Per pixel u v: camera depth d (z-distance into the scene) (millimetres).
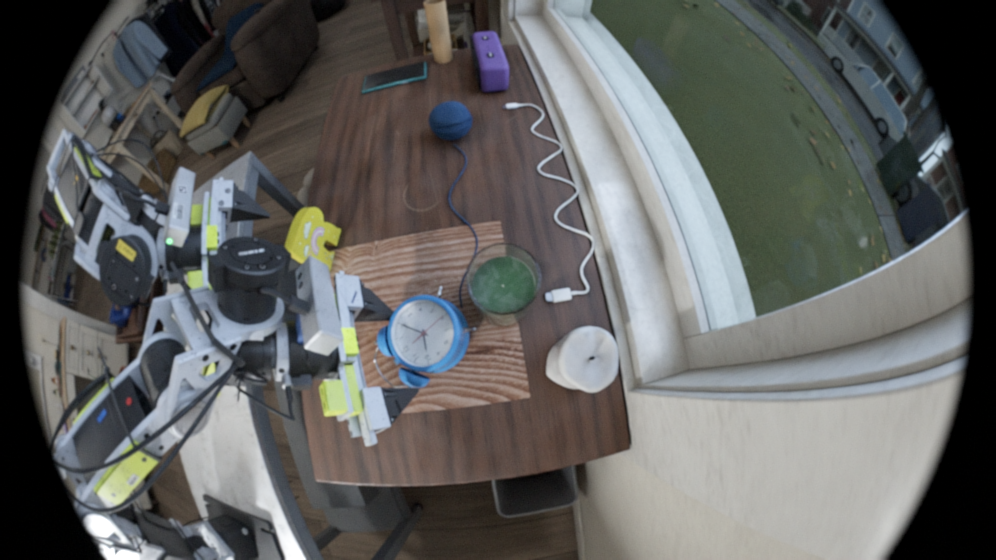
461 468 340
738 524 137
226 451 312
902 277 52
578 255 420
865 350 78
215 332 152
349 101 534
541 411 361
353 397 260
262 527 268
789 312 176
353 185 463
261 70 1074
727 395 176
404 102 522
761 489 112
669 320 371
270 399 910
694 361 337
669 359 356
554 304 401
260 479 304
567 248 424
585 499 682
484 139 484
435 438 352
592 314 396
